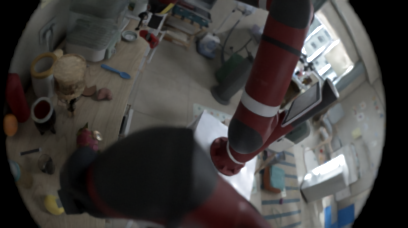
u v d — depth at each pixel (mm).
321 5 1871
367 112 3069
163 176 118
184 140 135
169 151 127
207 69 2610
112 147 151
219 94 2309
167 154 125
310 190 2236
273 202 1948
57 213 307
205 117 931
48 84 429
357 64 2772
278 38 316
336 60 2988
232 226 179
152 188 117
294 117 462
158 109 1800
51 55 427
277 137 623
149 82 1915
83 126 529
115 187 125
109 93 619
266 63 354
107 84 662
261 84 379
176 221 127
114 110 627
